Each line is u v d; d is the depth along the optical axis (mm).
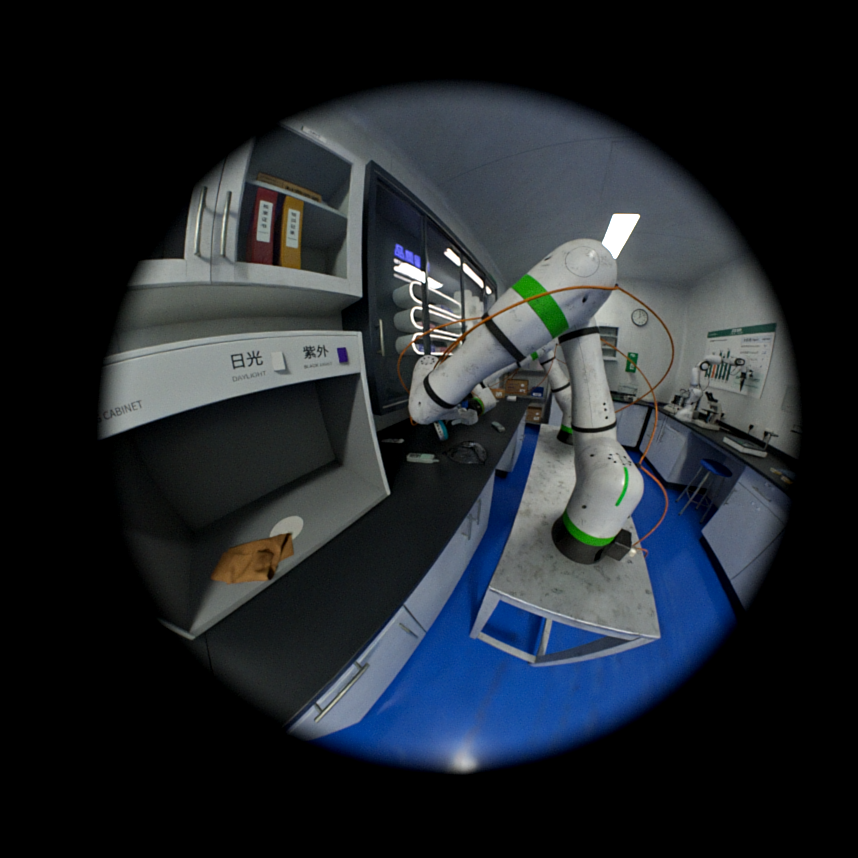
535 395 3034
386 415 1072
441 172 677
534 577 282
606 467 255
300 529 382
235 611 150
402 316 909
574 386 393
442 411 423
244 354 194
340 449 679
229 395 186
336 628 198
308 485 571
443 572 576
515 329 247
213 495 322
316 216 307
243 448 417
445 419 725
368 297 565
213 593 145
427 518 496
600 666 322
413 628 435
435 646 552
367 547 390
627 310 1961
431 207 912
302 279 320
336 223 366
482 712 259
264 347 221
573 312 207
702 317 1102
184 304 152
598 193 614
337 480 614
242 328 368
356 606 248
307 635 170
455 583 781
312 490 546
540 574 286
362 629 207
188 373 123
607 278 158
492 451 877
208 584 154
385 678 306
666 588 514
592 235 1133
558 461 694
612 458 267
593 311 218
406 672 425
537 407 3326
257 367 219
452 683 386
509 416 1406
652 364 2012
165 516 159
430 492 609
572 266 167
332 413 607
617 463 249
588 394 362
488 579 909
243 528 331
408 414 1250
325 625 198
